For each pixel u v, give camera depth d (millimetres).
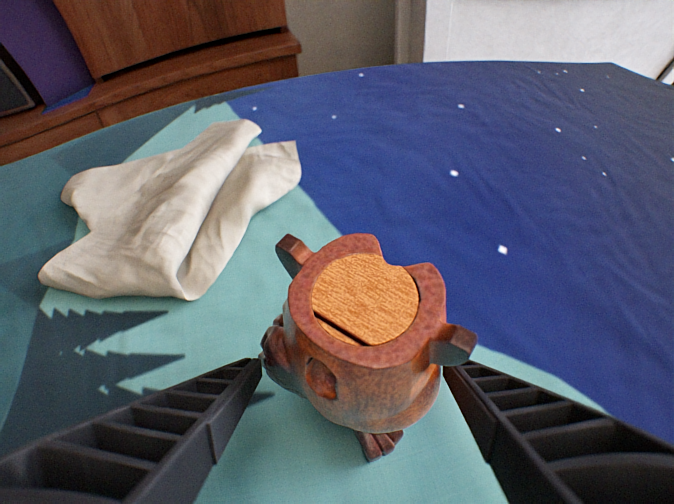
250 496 140
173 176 278
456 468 142
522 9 522
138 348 192
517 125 319
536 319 187
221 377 106
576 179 264
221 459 152
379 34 1148
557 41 589
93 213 260
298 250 101
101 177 299
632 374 156
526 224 234
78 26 597
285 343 109
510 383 89
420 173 274
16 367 182
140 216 244
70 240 255
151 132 352
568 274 205
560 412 67
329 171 282
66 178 317
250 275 222
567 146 296
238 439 158
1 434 156
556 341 177
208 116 359
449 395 166
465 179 268
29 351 190
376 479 143
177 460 55
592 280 199
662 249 210
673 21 624
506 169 274
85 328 201
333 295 92
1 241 264
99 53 656
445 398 165
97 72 687
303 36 1090
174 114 373
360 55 1199
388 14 1092
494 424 66
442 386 169
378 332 85
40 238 261
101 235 242
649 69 711
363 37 1145
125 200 275
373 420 104
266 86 395
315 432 160
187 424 73
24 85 657
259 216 255
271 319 201
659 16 604
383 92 367
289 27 1052
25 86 660
